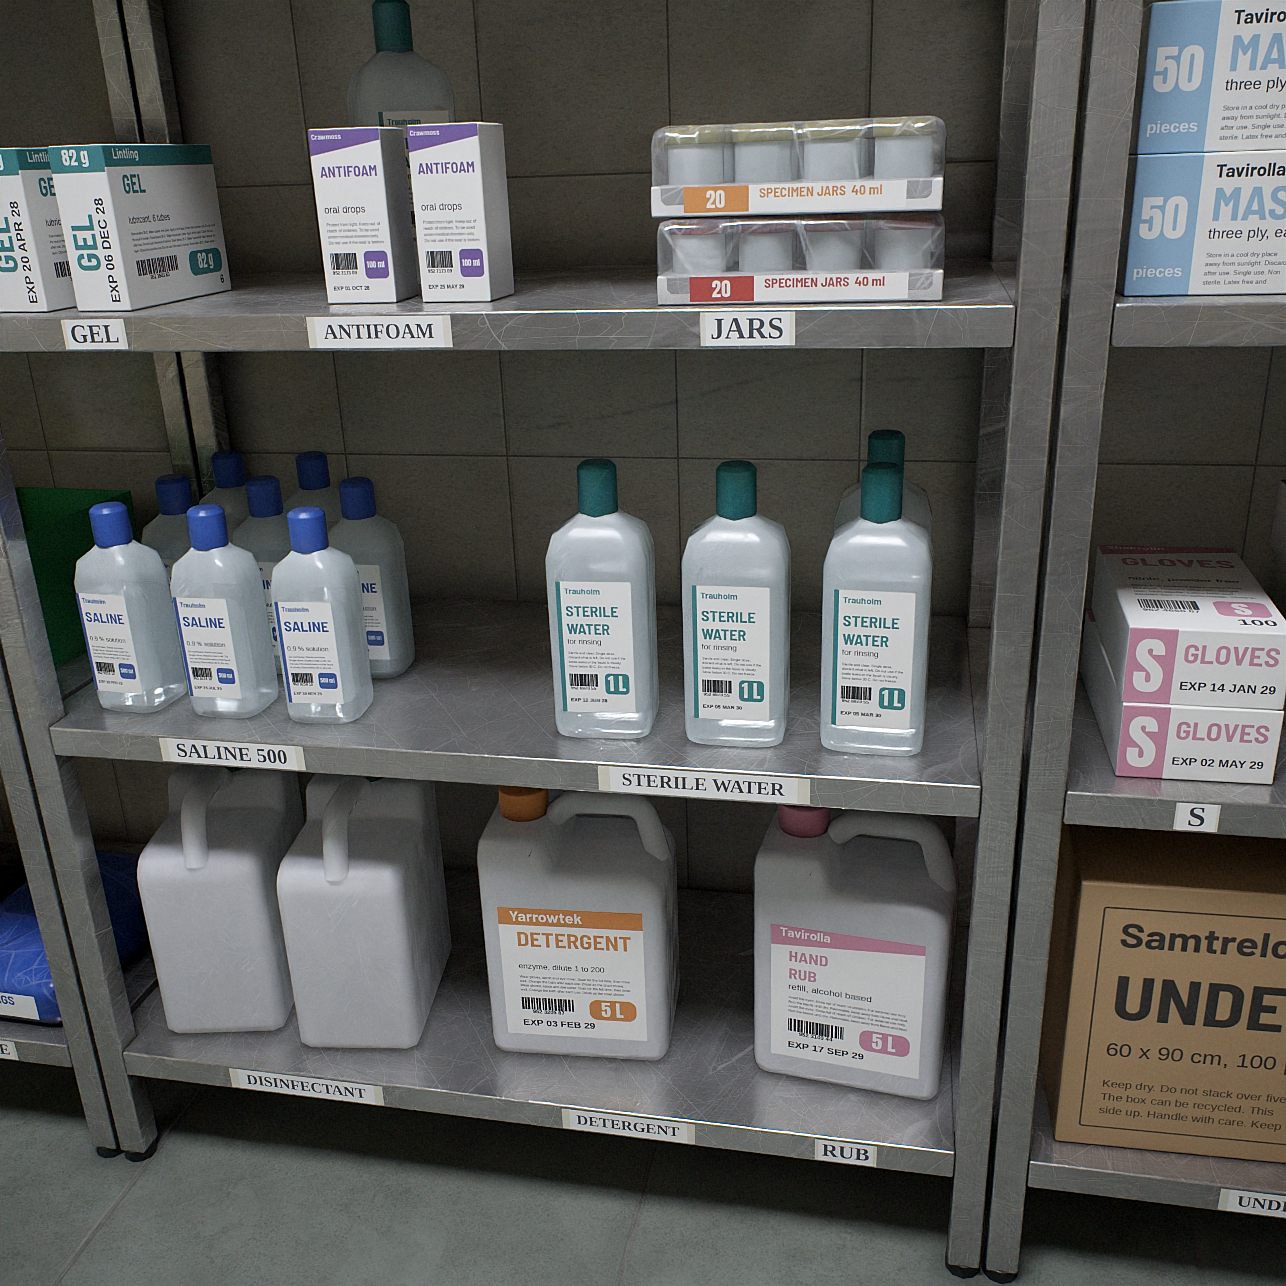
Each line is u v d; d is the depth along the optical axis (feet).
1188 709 3.256
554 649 3.603
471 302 3.346
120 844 5.715
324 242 3.362
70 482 5.164
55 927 4.208
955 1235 3.905
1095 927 3.530
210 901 4.208
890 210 2.925
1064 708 3.213
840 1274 3.985
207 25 4.381
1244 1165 3.707
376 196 3.297
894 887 3.849
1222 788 3.283
